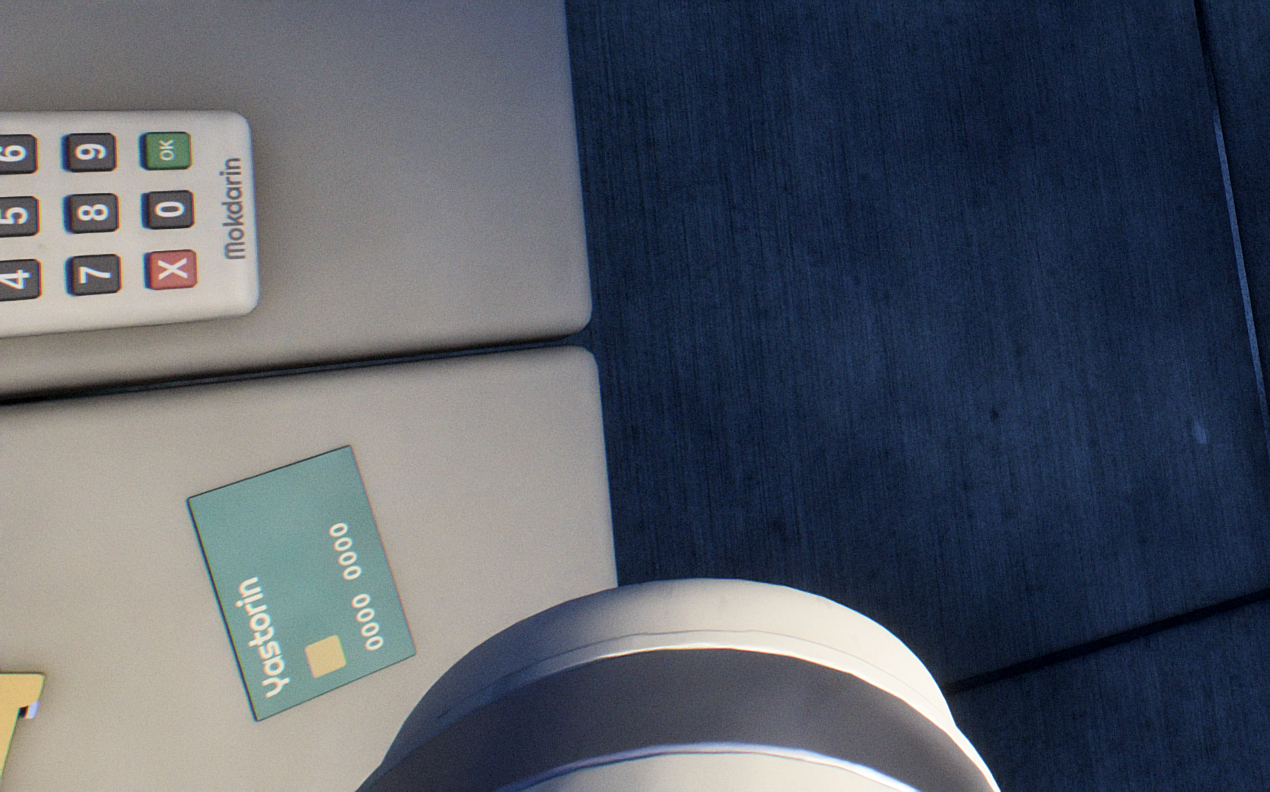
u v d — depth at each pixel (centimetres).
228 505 47.4
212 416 47.8
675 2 138.2
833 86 146.5
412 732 15.4
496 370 53.5
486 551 51.9
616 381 127.0
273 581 47.7
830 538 135.7
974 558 144.4
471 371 53.0
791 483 134.6
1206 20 180.5
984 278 152.4
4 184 44.3
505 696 12.5
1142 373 162.2
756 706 12.0
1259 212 178.7
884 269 145.4
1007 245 155.0
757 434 133.7
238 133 48.4
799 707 12.2
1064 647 148.5
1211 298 170.9
